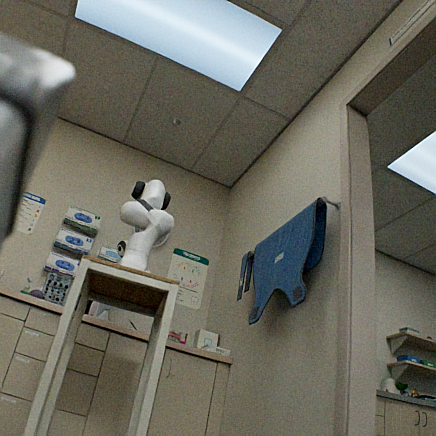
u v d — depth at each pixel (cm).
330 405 140.4
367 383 138.7
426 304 400.6
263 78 251.7
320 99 246.3
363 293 156.3
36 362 188.4
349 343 143.7
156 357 138.2
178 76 262.0
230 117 285.5
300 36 221.6
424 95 237.5
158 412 202.2
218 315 276.5
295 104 264.8
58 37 248.5
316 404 147.8
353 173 185.9
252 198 297.6
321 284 175.9
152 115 297.0
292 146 262.1
